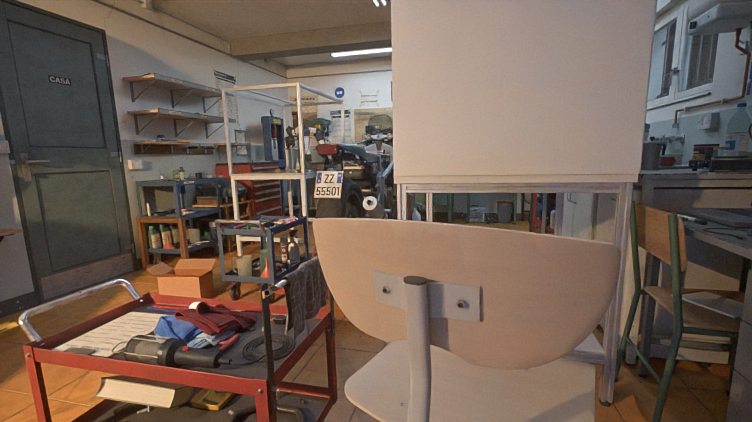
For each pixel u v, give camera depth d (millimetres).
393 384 754
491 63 1350
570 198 2609
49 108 2737
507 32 1320
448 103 1411
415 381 518
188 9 3734
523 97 1343
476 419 653
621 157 1299
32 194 2634
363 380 763
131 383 1179
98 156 3090
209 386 900
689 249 1639
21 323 1081
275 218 3065
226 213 3987
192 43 4081
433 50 1391
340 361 1847
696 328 1185
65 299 1208
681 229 1139
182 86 3629
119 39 3247
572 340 455
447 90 1403
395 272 523
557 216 2330
